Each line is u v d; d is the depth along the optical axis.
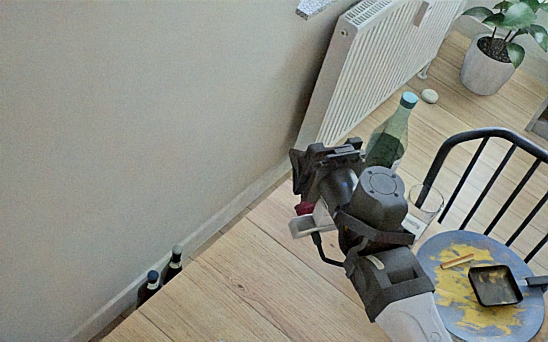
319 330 1.312
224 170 2.087
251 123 2.034
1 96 1.111
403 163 2.722
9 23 1.030
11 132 1.185
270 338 1.281
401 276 0.881
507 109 3.069
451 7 2.633
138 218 1.803
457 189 1.759
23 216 1.369
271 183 2.499
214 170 2.024
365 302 0.900
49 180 1.366
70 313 1.820
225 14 1.528
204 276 1.337
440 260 1.442
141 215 1.807
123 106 1.420
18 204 1.330
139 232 1.862
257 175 2.361
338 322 1.332
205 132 1.815
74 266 1.676
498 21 2.842
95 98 1.324
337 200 0.949
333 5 1.994
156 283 1.942
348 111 2.369
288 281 1.368
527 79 3.241
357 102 2.379
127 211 1.727
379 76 2.405
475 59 2.991
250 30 1.671
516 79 3.224
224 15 1.527
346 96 2.246
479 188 2.719
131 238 1.844
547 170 2.866
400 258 0.893
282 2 1.718
